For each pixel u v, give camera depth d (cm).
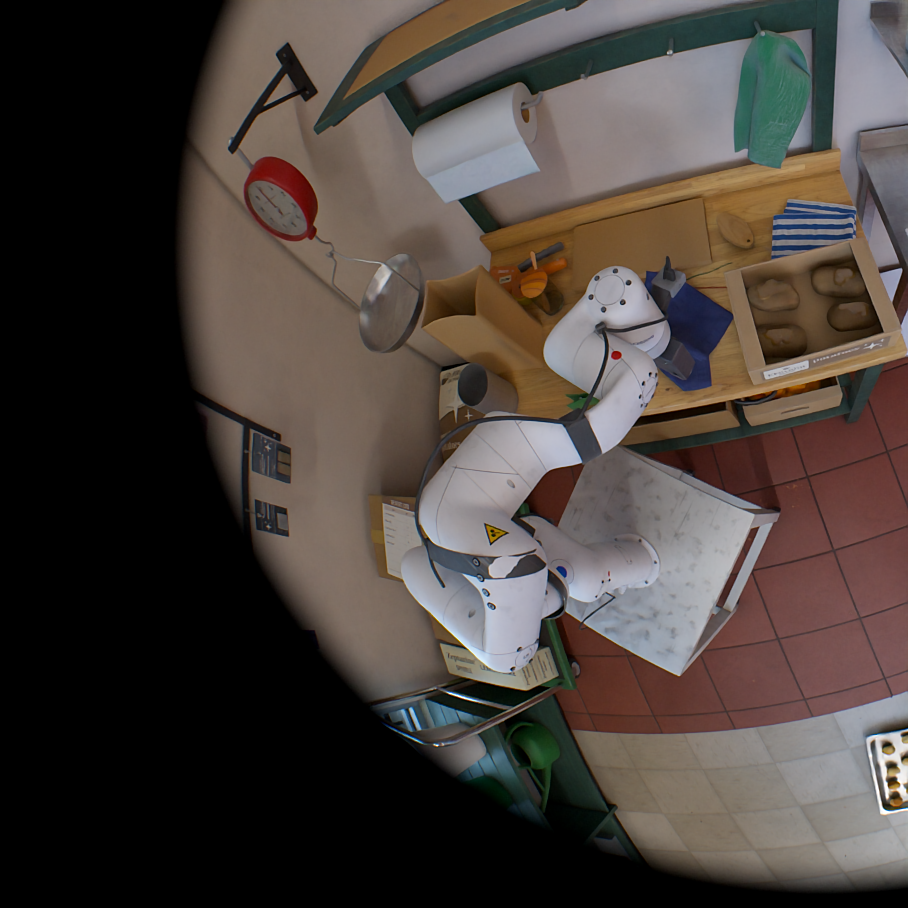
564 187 104.9
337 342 91.3
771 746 93.0
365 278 98.4
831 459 163.3
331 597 39.2
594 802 54.5
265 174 32.6
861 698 107.5
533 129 74.2
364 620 46.6
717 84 95.3
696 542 77.6
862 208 137.4
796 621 127.4
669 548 76.3
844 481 158.7
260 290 55.0
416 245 98.7
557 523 140.1
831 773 84.7
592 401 86.2
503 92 65.1
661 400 89.4
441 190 69.3
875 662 117.2
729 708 102.8
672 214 111.7
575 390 88.9
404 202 85.2
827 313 97.2
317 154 58.6
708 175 111.5
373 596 57.4
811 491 156.5
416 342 138.1
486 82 69.3
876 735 93.8
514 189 98.9
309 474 56.6
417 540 74.3
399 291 84.7
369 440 94.0
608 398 40.6
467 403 74.1
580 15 70.3
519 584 24.1
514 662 21.4
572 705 91.4
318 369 77.4
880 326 99.0
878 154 122.7
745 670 113.9
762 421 144.4
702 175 111.6
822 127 109.4
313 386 72.6
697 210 112.4
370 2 43.7
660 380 91.7
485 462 30.3
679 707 100.5
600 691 99.0
